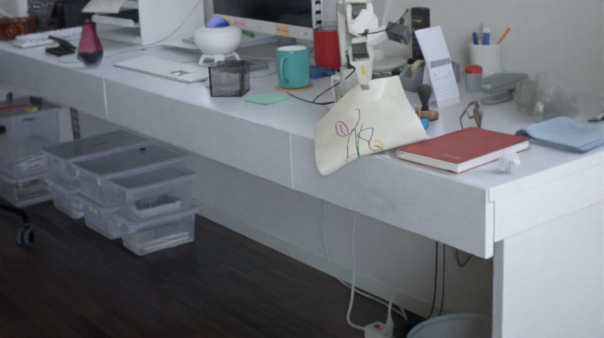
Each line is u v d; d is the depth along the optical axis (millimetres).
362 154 1813
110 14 3391
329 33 2582
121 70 2792
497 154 1748
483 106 2148
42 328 2899
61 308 3038
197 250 3481
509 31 2379
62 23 3564
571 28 2222
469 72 2271
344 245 3127
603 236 1828
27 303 3084
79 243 3600
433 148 1768
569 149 1776
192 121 2333
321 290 3093
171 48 3118
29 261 3442
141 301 3070
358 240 3061
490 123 2001
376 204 1831
